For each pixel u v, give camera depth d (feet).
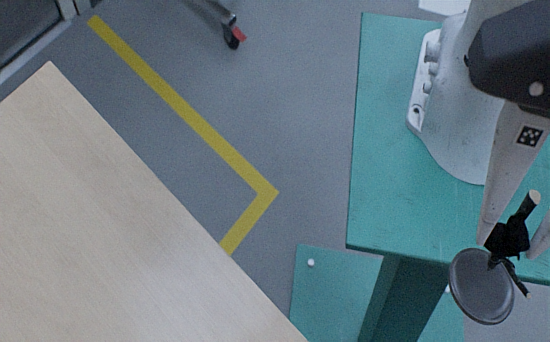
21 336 1.810
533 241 1.018
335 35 6.565
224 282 1.894
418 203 2.216
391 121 2.414
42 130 2.212
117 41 6.550
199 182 5.602
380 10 6.759
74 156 2.150
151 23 6.690
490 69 0.753
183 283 1.894
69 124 2.225
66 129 2.213
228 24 6.147
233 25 6.252
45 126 2.221
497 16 0.781
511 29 0.748
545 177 2.269
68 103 2.277
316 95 6.130
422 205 2.212
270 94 6.143
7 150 2.166
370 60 2.586
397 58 2.590
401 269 3.042
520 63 0.731
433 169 2.293
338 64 6.346
